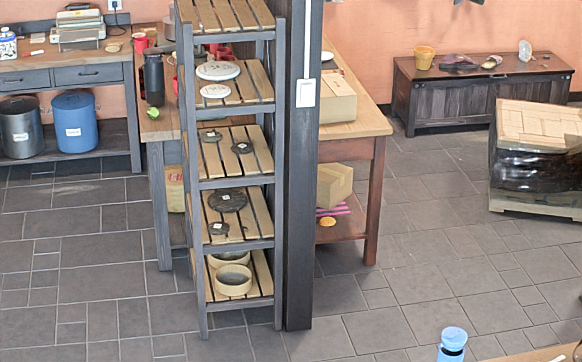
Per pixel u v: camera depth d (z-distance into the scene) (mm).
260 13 3025
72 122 4631
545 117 4583
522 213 4505
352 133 3619
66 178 4772
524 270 4021
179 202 4137
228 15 3000
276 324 3574
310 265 3423
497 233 4323
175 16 3238
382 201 4604
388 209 4528
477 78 5181
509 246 4210
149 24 4887
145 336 3539
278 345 3510
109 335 3533
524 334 3578
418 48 5235
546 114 4620
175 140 3658
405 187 4747
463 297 3823
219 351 3466
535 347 3492
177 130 3602
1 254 4054
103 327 3580
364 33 5287
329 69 4261
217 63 3294
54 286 3837
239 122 3676
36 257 4043
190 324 3623
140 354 3430
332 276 3973
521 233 4322
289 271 3415
